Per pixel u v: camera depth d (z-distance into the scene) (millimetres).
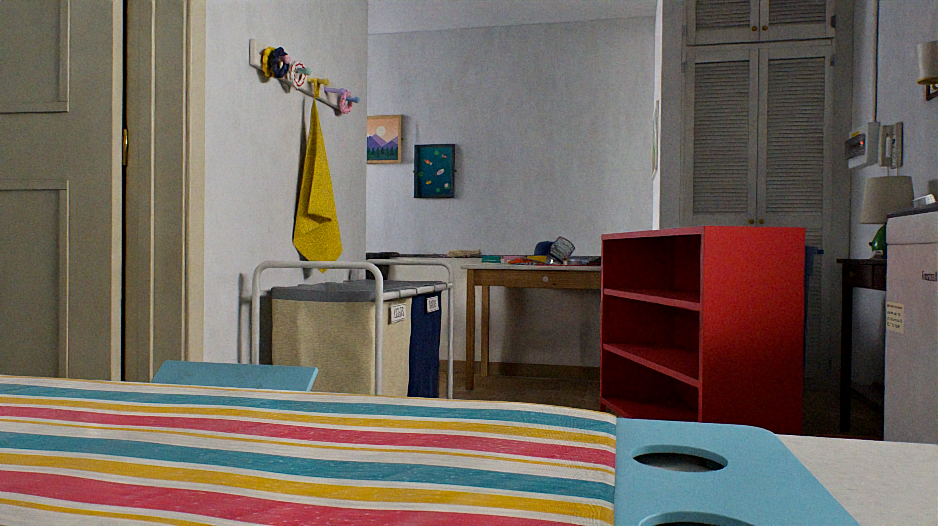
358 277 2483
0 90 1608
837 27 4084
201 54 1613
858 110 3962
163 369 373
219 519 175
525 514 183
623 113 5435
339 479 208
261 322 1922
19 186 1598
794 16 4121
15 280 1607
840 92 4084
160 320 1589
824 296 4093
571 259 4284
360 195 2625
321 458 228
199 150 1610
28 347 1604
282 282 2037
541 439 256
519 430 267
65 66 1576
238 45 1790
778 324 2214
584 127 5504
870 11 3788
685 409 2914
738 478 227
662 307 3182
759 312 2204
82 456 228
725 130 4211
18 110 1596
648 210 5399
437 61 5769
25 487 197
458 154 5736
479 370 4574
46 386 339
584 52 5499
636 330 3166
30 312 1602
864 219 3032
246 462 223
